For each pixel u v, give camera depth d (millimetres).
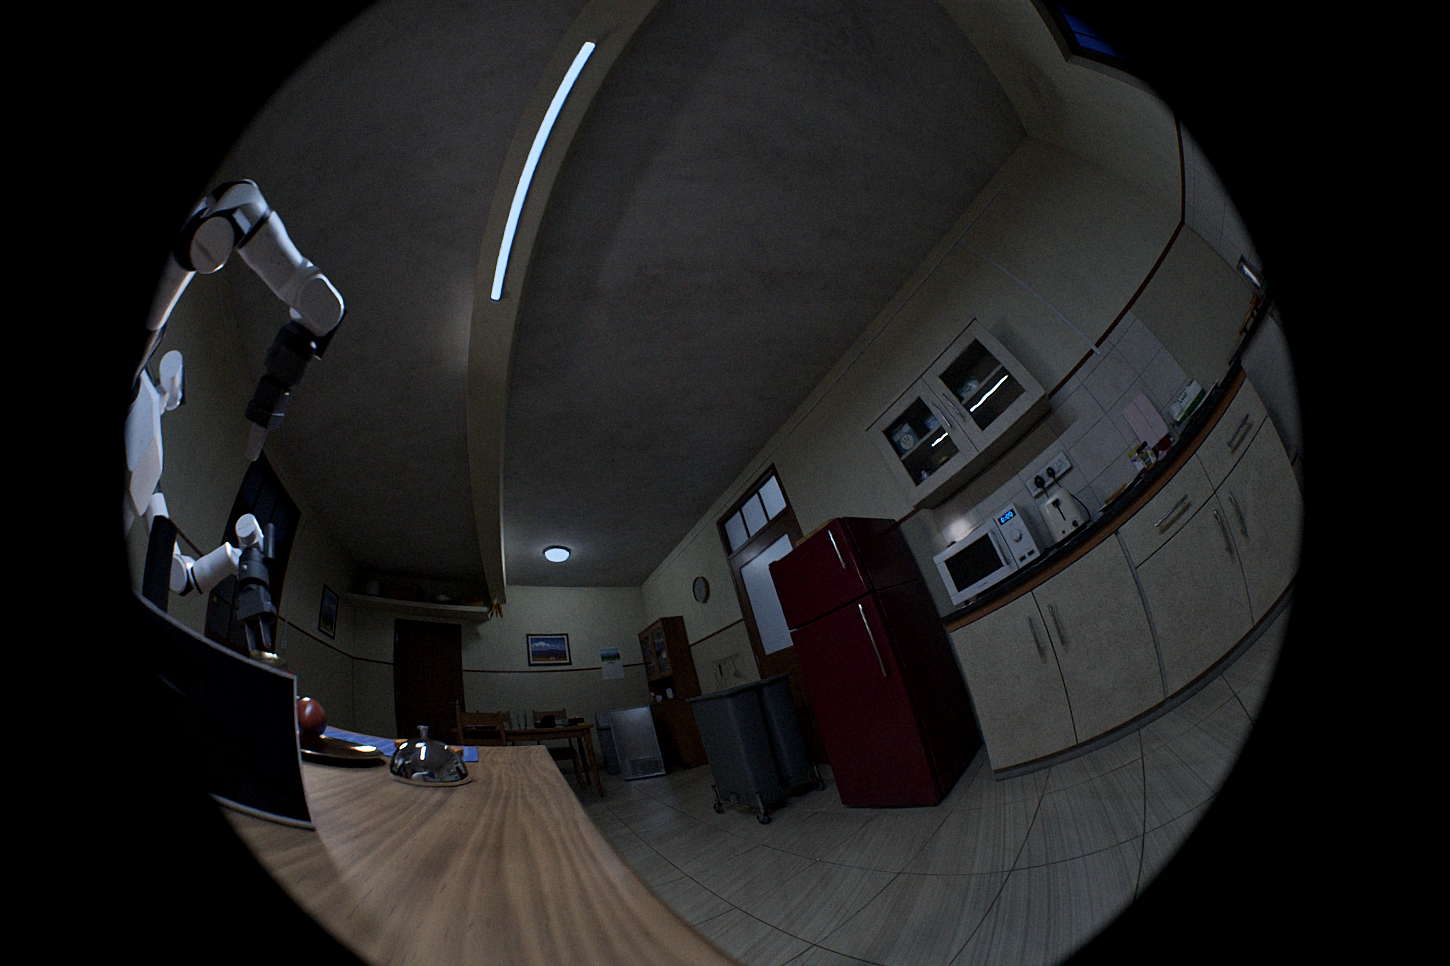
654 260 1517
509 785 209
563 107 615
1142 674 352
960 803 722
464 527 2922
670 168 1120
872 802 1033
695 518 3911
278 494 1295
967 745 1052
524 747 500
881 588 1417
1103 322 787
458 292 1276
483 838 87
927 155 1079
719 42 579
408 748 170
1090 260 752
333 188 423
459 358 1585
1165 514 403
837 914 389
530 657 3857
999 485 1375
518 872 62
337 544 2375
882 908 346
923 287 1763
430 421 1840
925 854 524
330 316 244
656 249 1467
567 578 4507
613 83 691
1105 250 642
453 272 1178
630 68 642
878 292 1934
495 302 1167
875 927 274
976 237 1363
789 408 2750
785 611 1770
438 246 1029
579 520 3353
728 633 3267
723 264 1623
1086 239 725
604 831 1358
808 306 1960
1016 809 466
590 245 1352
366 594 2690
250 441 164
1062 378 1054
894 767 1020
